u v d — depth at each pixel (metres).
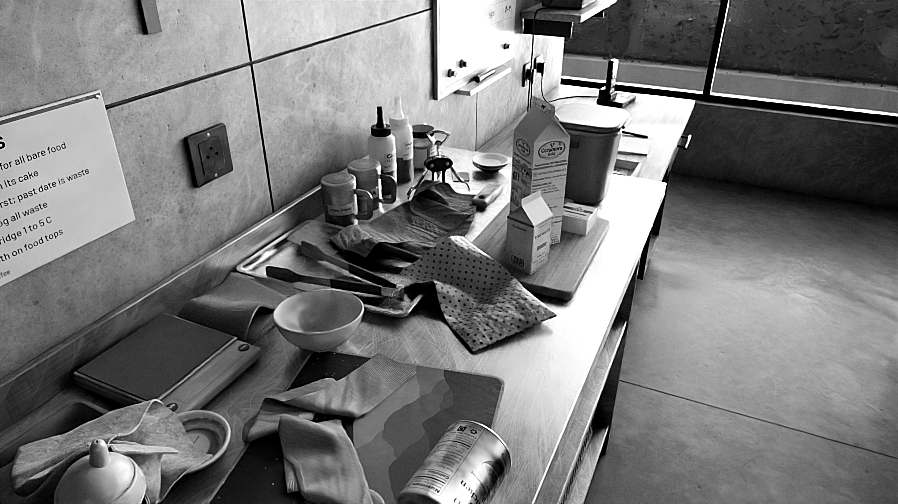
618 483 1.809
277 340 0.939
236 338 0.903
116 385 0.809
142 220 0.919
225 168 1.040
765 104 3.566
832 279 2.795
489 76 1.955
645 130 2.278
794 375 2.225
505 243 1.170
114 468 0.592
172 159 0.946
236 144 1.063
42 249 0.783
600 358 1.528
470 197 1.392
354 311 0.938
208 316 0.937
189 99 0.951
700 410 2.071
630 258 1.159
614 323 1.655
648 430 1.992
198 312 0.946
